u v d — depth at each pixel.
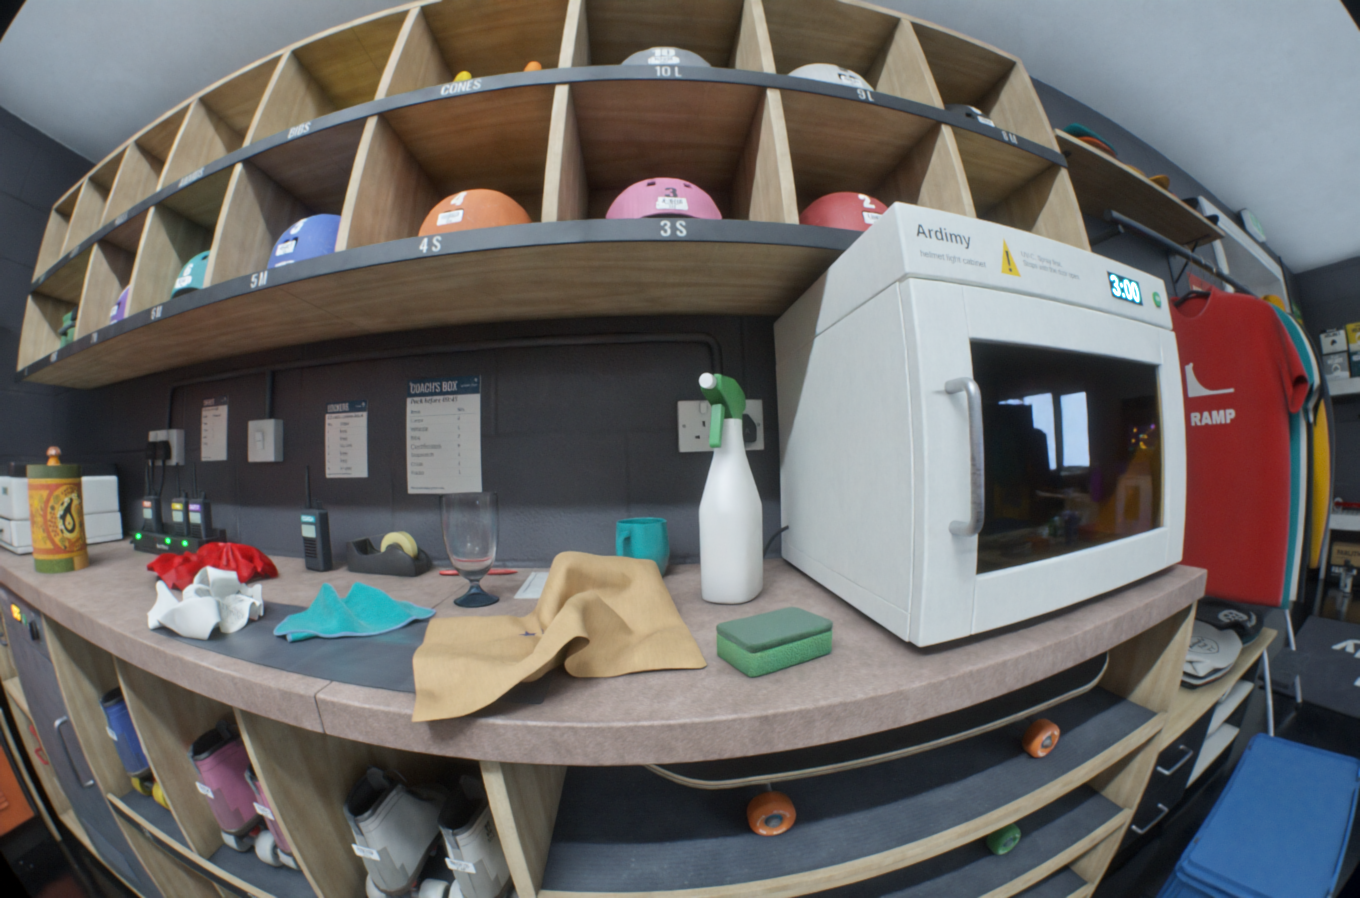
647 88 0.529
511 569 0.768
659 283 0.658
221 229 0.439
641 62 0.545
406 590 0.600
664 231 0.492
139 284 0.428
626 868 0.350
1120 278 0.392
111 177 0.439
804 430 0.654
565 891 0.310
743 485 0.583
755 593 0.586
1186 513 0.650
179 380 0.693
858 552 0.483
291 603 0.472
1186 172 1.055
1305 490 0.381
